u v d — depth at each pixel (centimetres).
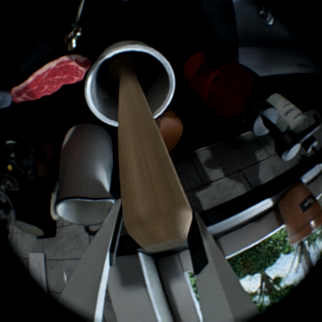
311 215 18.2
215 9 14.1
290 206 22.6
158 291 21.9
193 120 27.9
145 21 14.4
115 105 15.0
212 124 29.6
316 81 26.3
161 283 25.7
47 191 30.3
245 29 36.3
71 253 23.5
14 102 14.8
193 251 6.5
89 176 17.1
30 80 13.5
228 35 17.5
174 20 15.0
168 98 12.7
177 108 25.3
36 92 15.1
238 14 31.9
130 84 10.0
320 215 16.8
